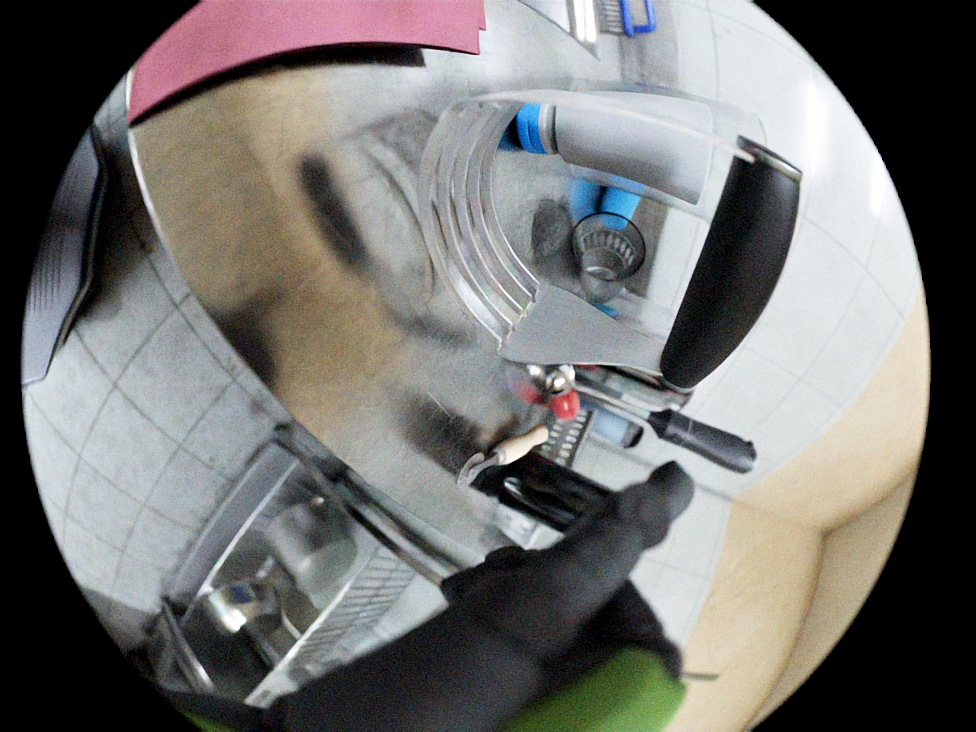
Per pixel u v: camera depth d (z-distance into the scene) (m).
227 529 0.688
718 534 0.806
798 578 0.413
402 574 0.932
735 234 0.051
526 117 0.117
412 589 0.888
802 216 0.233
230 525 0.702
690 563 0.768
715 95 0.210
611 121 0.091
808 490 0.522
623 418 0.737
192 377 0.526
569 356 0.133
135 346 0.336
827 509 0.434
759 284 0.053
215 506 0.641
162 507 0.429
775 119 0.144
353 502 1.153
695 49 0.151
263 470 0.827
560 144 0.117
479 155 0.101
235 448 0.706
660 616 0.655
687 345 0.090
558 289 0.163
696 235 0.460
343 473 1.248
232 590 0.513
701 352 0.087
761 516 0.768
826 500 0.436
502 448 0.314
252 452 0.773
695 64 0.182
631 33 0.161
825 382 0.353
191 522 0.538
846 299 0.214
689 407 0.782
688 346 0.090
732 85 0.163
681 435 0.337
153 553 0.346
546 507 0.391
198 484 0.575
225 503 0.666
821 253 0.234
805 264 0.286
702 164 0.076
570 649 0.057
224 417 0.651
